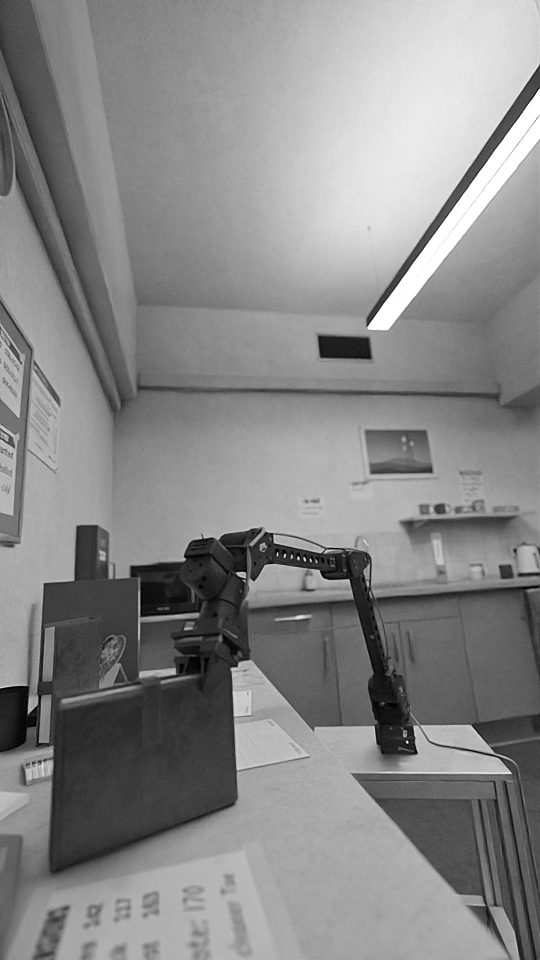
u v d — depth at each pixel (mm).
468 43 1776
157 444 3046
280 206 2498
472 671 2467
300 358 3430
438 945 335
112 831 480
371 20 1682
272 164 2241
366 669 2361
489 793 958
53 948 355
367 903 382
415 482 3348
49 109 1206
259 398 3279
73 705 489
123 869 449
